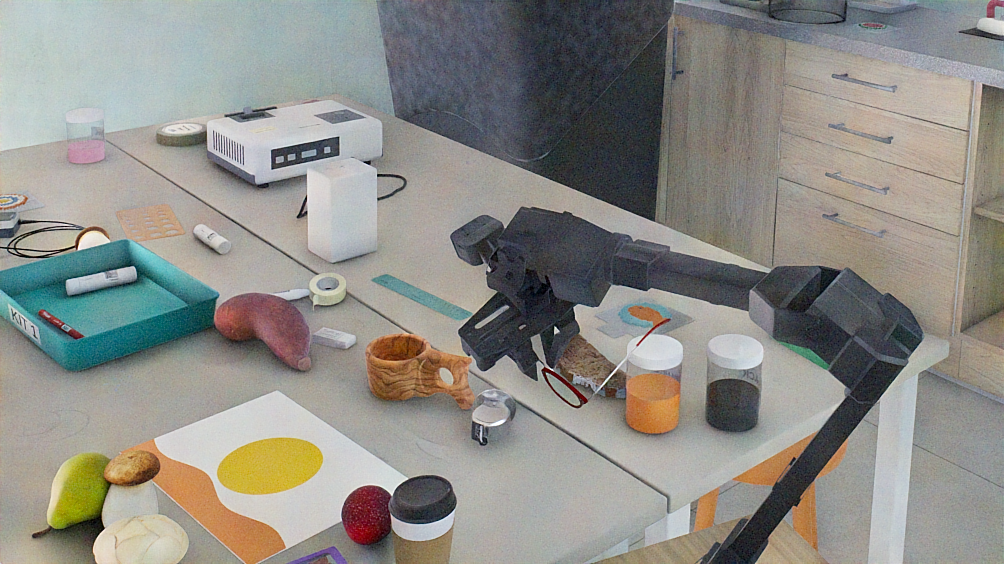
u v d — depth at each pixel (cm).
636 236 212.3
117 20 369.1
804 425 151.4
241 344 166.6
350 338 167.1
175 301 178.8
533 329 113.4
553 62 276.4
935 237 306.5
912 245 311.9
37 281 180.2
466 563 121.4
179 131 257.0
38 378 155.3
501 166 248.8
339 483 134.2
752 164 350.6
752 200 352.0
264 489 132.6
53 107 359.7
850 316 92.9
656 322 176.3
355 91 433.5
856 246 325.4
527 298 112.1
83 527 125.0
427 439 144.1
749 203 353.0
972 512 256.8
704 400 155.8
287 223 212.6
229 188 229.6
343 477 135.4
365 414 149.3
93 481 124.0
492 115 280.9
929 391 308.9
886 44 309.5
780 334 92.7
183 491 131.7
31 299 177.7
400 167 245.8
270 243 203.5
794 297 95.0
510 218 219.0
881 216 318.3
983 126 298.2
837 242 330.1
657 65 309.0
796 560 129.0
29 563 119.0
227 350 164.7
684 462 141.2
